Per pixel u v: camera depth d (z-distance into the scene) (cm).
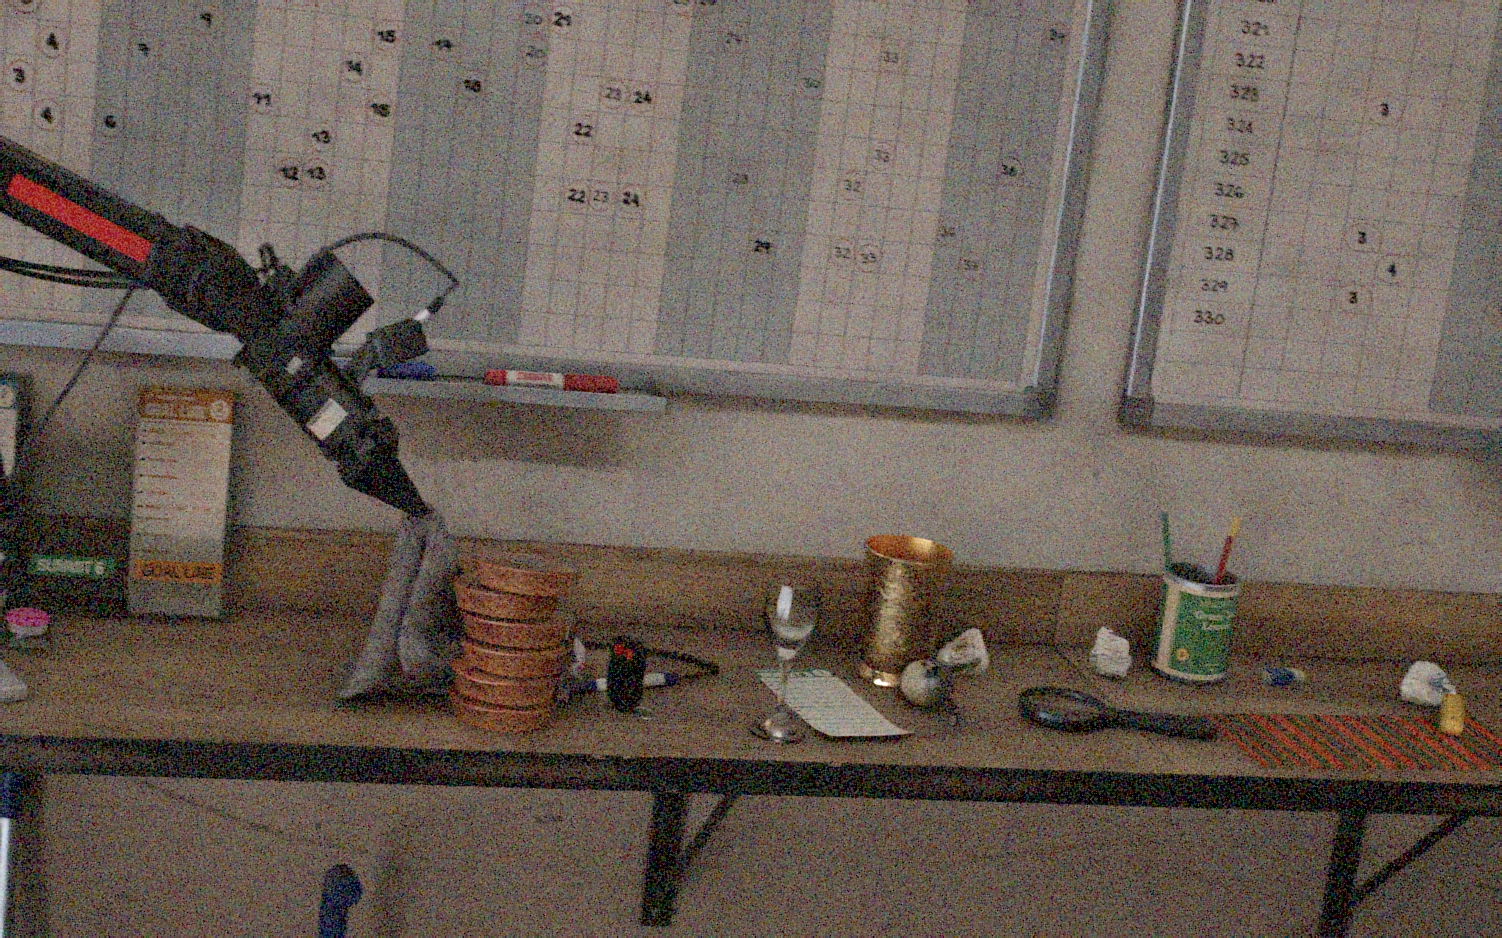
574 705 252.7
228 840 273.3
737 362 272.8
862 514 281.9
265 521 266.4
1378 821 306.4
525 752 240.0
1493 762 270.8
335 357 262.1
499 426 269.9
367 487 241.3
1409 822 307.5
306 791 274.1
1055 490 286.7
